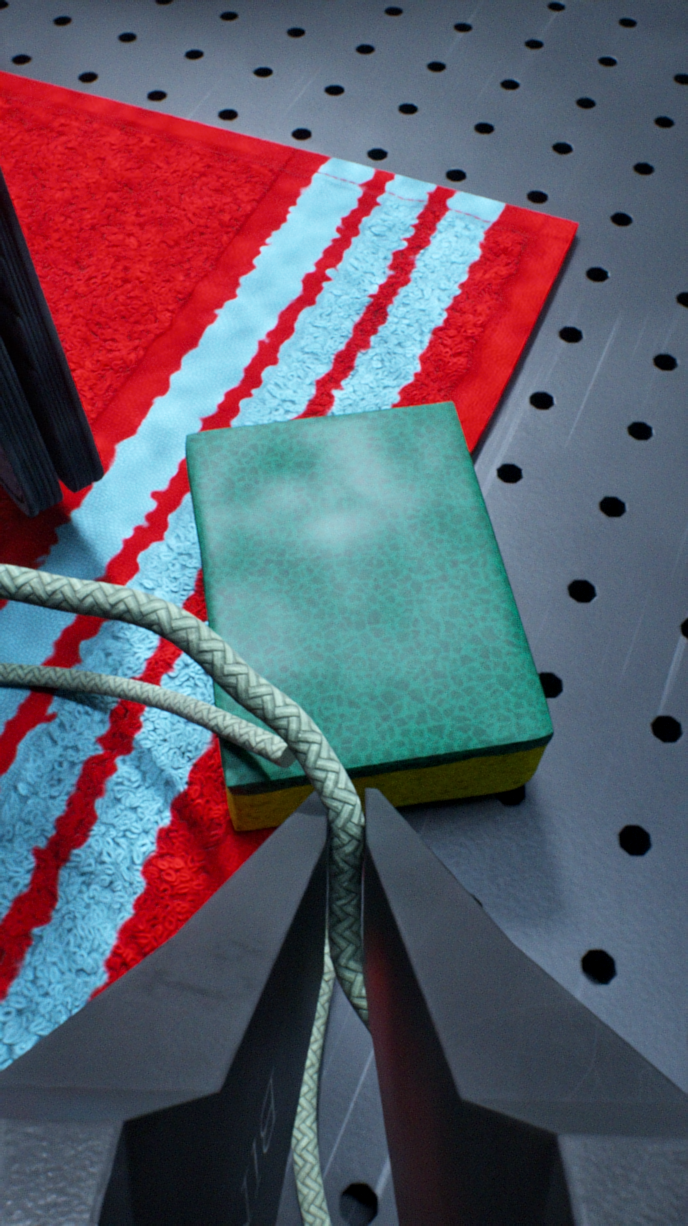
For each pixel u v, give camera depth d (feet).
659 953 0.581
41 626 0.680
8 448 0.587
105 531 0.722
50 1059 0.234
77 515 0.729
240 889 0.318
